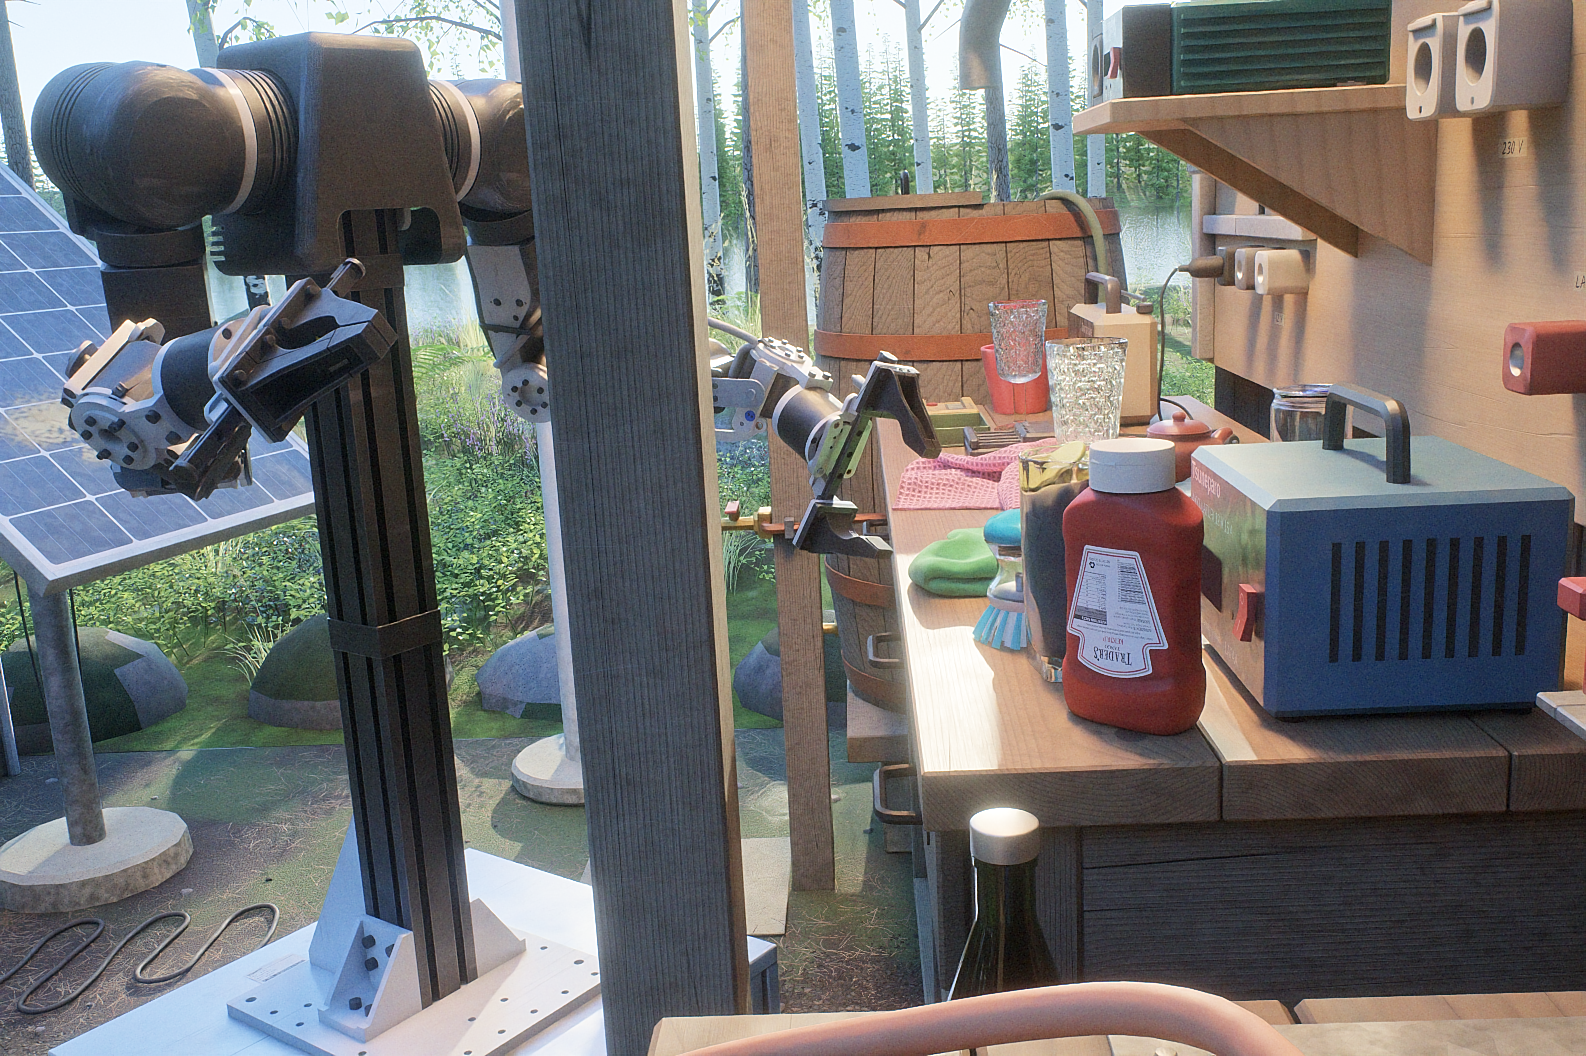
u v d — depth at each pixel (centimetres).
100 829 265.8
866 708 260.8
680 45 67.1
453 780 121.1
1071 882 84.8
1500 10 102.6
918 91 1835.4
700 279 71.5
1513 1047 42.4
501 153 116.5
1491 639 83.5
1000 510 148.9
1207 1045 34.5
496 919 126.3
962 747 85.0
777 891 244.7
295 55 101.8
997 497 153.8
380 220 111.3
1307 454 95.8
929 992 202.4
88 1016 217.8
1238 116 126.7
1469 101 107.7
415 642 116.4
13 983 228.7
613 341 67.9
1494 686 84.1
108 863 256.0
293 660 342.6
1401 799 81.0
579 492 69.5
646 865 73.5
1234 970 86.1
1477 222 119.5
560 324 67.8
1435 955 85.5
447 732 120.1
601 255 67.1
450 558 386.7
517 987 123.4
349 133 104.1
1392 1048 42.7
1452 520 82.1
